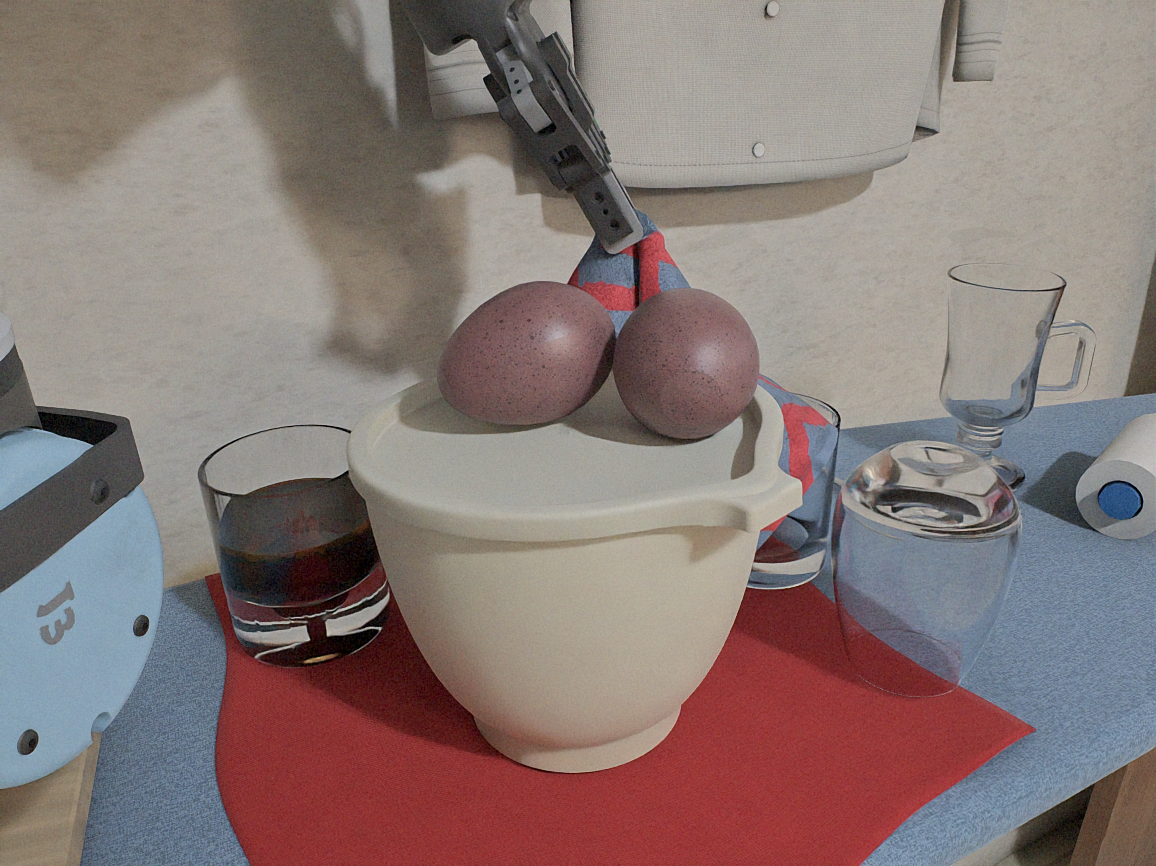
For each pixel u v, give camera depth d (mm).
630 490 330
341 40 544
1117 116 891
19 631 212
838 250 784
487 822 375
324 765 405
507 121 396
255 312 579
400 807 383
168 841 367
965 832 372
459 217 619
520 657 335
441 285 630
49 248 512
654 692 358
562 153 467
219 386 585
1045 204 886
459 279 635
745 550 354
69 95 490
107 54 491
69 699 229
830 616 502
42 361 532
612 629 328
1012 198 861
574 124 407
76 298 528
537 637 328
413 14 416
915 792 384
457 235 623
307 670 467
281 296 583
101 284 532
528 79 398
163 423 577
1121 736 416
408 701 445
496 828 372
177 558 613
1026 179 861
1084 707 431
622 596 321
